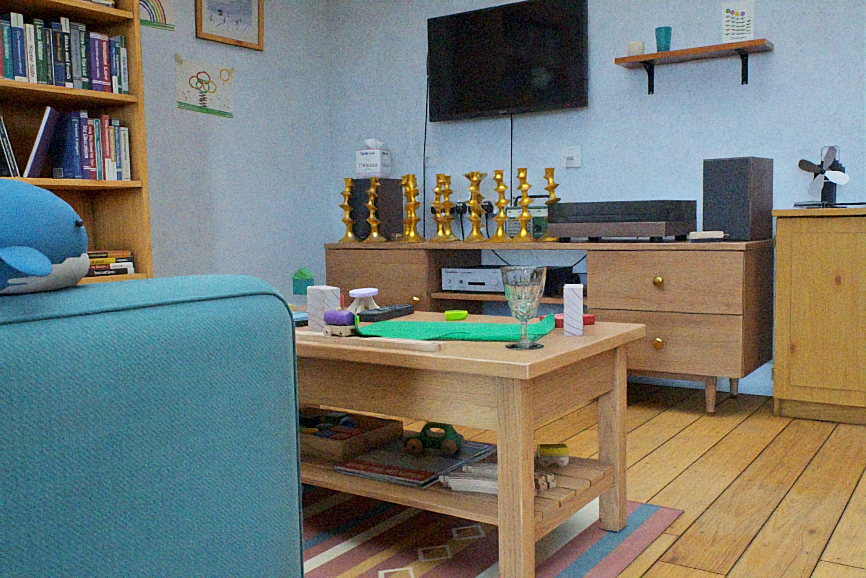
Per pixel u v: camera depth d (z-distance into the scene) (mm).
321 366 1569
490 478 1536
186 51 3295
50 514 667
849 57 2735
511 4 3307
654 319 2691
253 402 846
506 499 1352
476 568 1544
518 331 1564
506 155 3484
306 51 3861
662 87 3090
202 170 3381
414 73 3710
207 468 798
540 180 3405
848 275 2480
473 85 3436
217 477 808
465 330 1579
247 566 842
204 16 3351
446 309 3310
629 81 3159
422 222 3755
